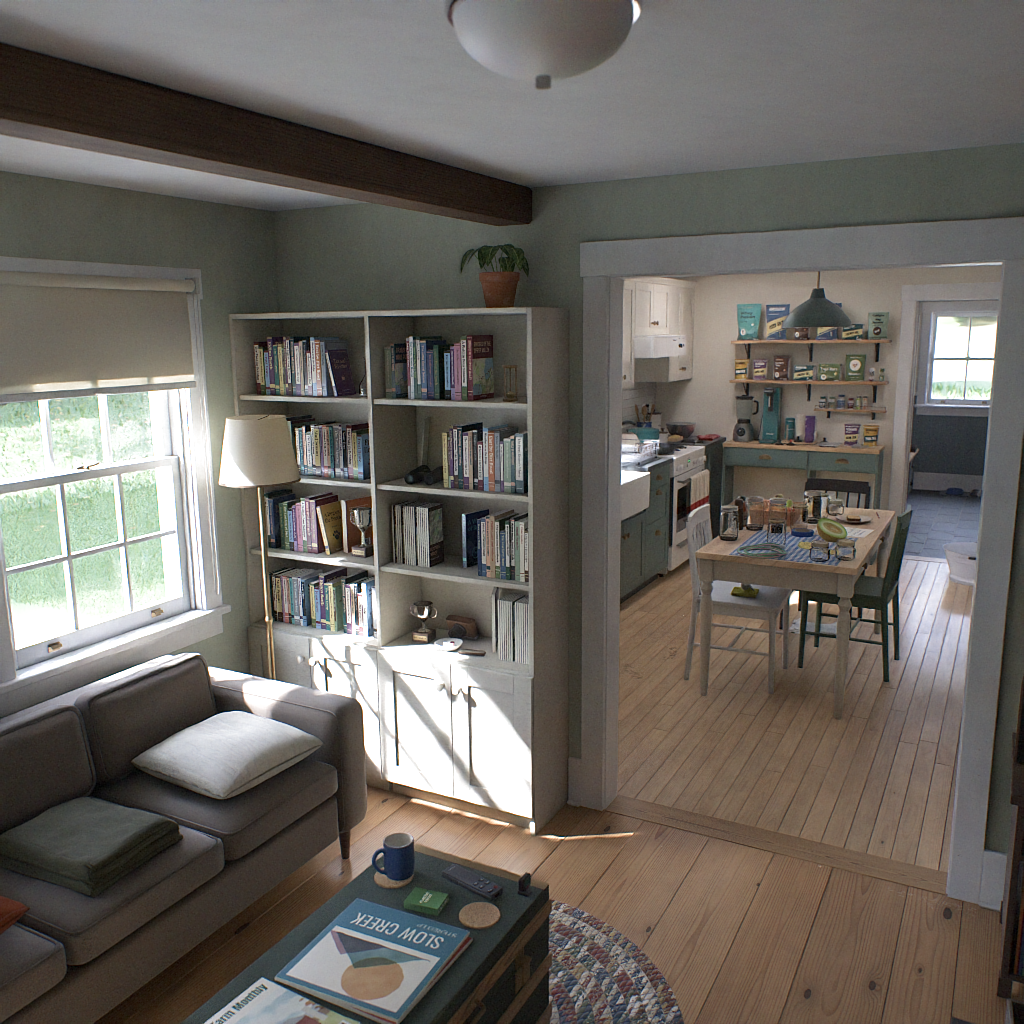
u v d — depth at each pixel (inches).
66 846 96.41
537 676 131.73
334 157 92.89
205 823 108.13
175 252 135.74
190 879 100.21
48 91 65.61
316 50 65.59
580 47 52.43
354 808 126.24
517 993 89.55
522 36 51.44
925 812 140.78
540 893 92.55
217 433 145.83
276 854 114.07
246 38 62.72
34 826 99.47
